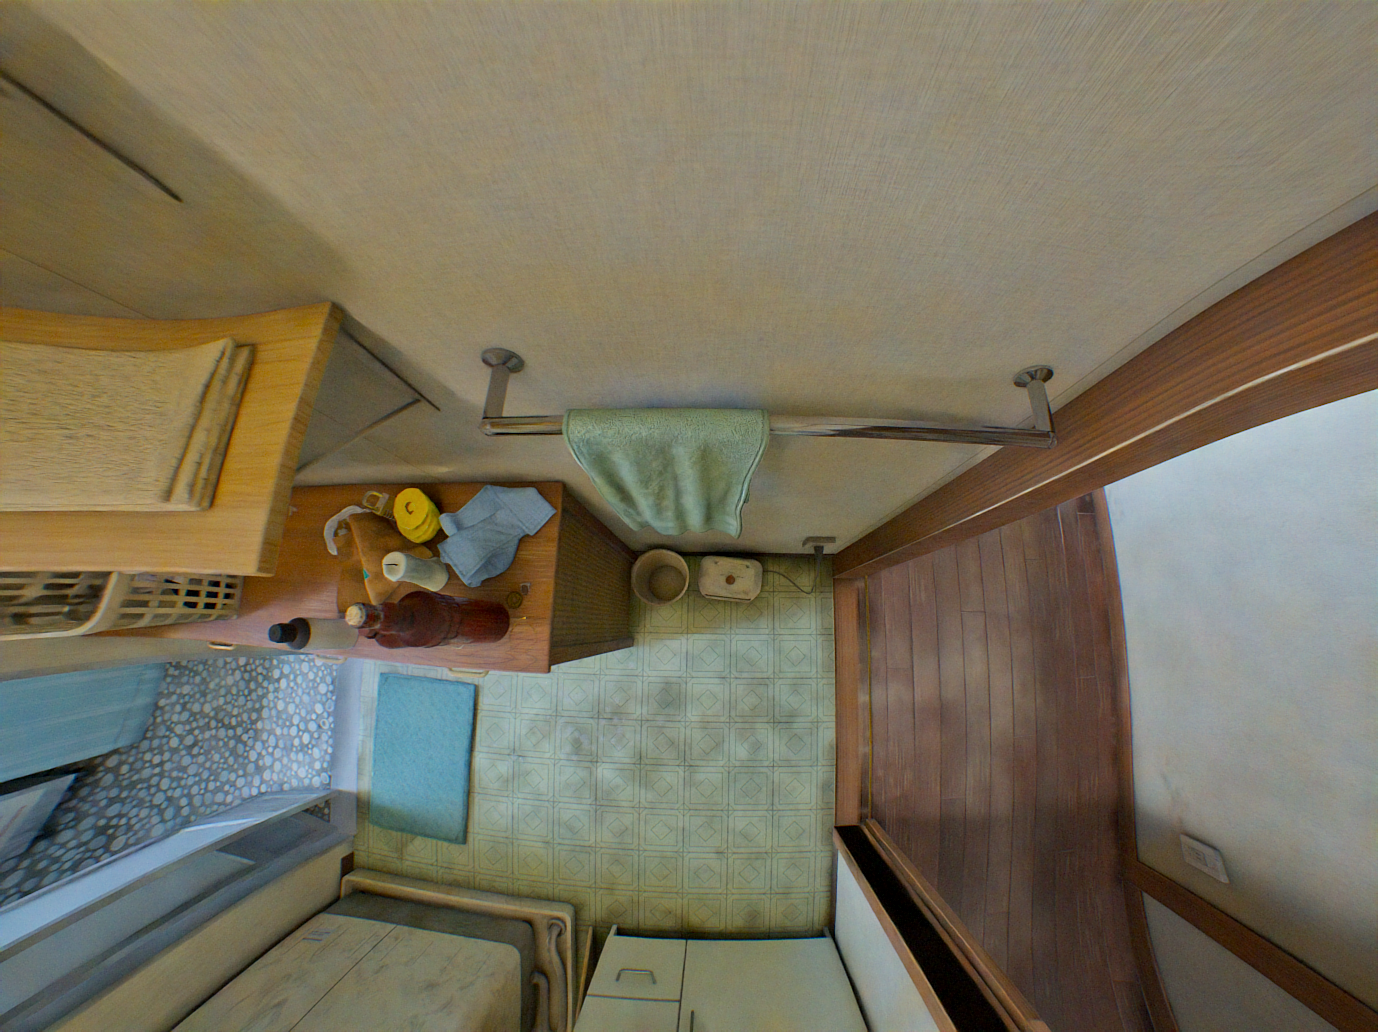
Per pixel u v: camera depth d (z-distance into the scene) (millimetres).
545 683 1437
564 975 1160
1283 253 226
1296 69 157
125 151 188
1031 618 1469
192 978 867
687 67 159
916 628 1468
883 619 1477
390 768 1353
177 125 176
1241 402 264
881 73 157
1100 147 175
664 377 434
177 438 241
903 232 249
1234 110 164
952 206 224
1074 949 1199
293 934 1000
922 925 779
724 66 158
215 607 689
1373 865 813
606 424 368
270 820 1059
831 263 281
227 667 1436
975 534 774
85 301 281
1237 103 162
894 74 156
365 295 293
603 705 1421
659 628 1476
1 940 768
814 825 1330
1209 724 1040
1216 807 1009
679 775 1370
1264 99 163
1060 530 1541
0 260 258
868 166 206
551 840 1320
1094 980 1178
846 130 186
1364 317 207
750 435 372
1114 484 1462
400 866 1286
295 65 153
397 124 174
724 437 374
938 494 762
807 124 185
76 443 241
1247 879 956
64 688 1223
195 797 1324
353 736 1383
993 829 1308
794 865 1300
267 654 1054
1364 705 798
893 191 220
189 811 1316
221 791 1332
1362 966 846
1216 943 1017
